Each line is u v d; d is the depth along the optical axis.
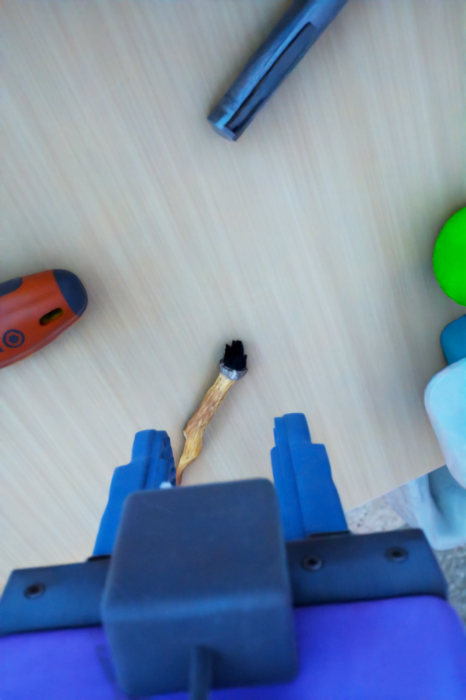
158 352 0.277
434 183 0.269
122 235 0.246
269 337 0.288
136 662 0.114
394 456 0.348
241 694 0.116
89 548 0.326
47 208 0.234
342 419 0.324
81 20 0.206
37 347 0.237
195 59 0.221
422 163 0.263
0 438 0.279
